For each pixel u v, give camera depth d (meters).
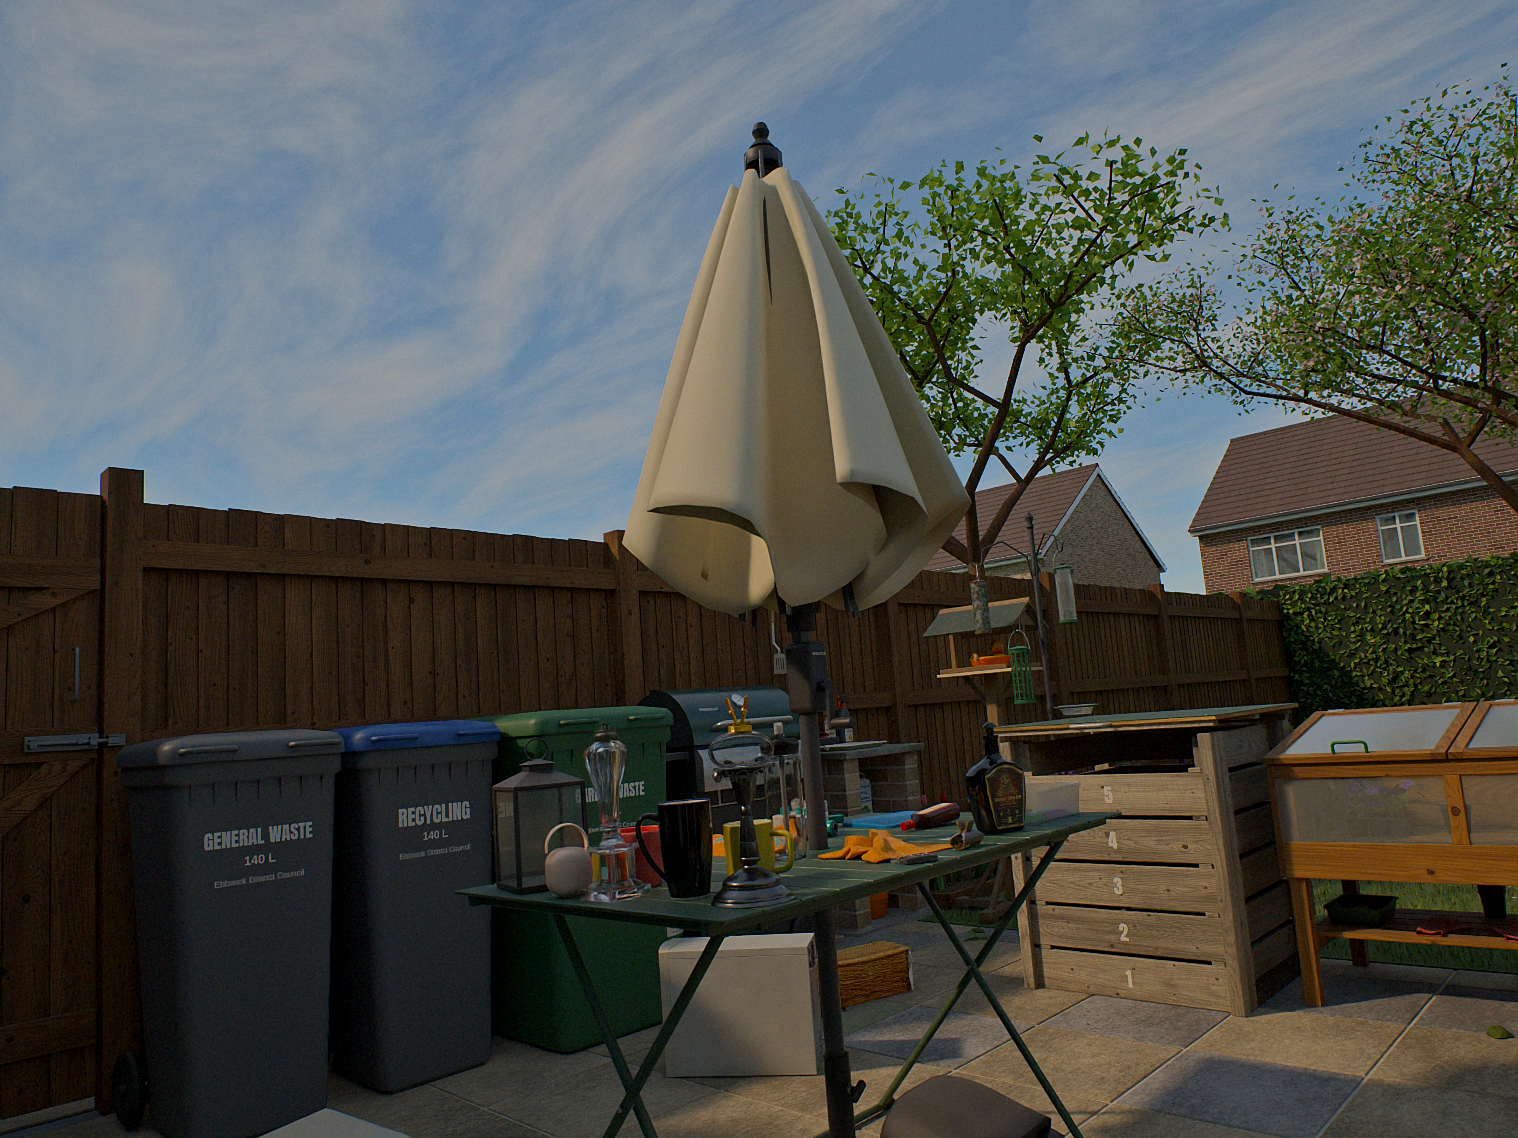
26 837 2.934
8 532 3.019
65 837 3.004
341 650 3.746
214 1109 2.622
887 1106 2.599
